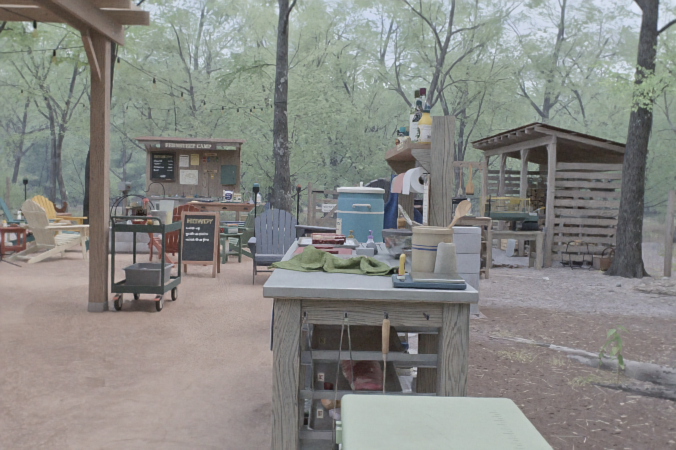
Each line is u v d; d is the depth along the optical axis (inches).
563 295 322.21
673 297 326.47
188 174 639.10
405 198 155.84
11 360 180.31
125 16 255.53
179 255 278.55
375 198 171.75
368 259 106.45
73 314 244.06
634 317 270.07
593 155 509.02
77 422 135.69
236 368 178.73
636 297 323.11
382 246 148.90
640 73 398.54
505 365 189.48
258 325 234.09
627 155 402.72
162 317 243.20
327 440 104.04
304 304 87.64
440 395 88.05
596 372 184.78
